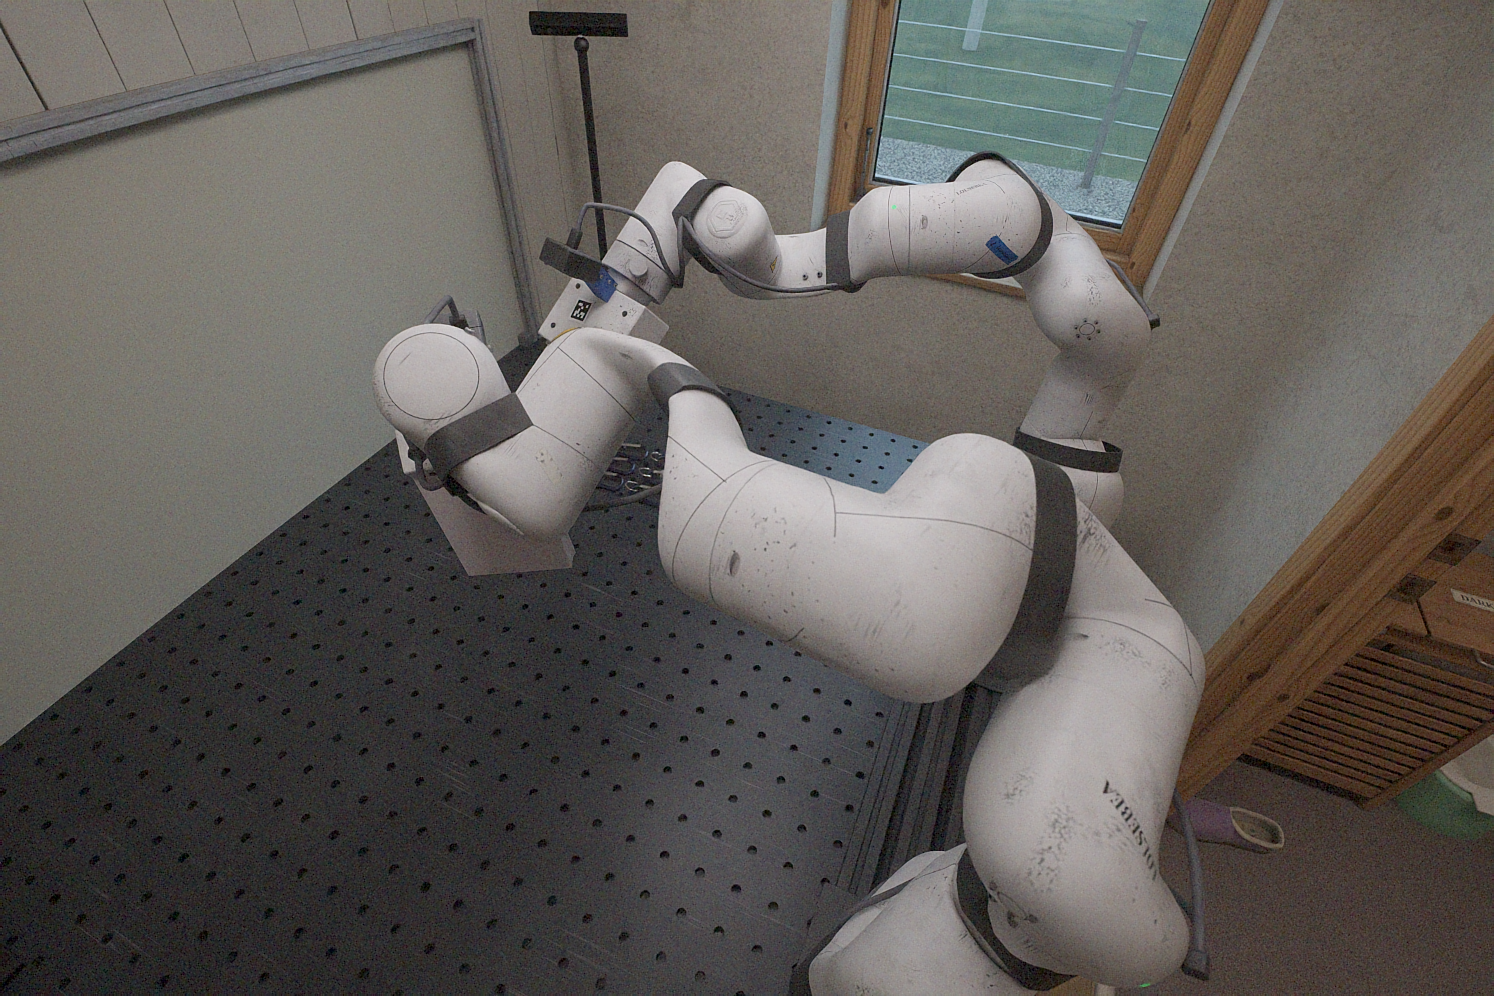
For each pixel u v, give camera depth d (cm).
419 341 39.9
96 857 81.8
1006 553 28.8
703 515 32.4
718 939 79.1
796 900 82.6
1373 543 94.0
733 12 144.0
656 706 100.8
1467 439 81.0
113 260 87.3
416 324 139.3
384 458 138.4
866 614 27.7
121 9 86.6
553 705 100.1
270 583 113.8
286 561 117.5
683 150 168.3
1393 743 150.2
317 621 108.8
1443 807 158.8
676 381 37.2
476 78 132.6
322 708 97.8
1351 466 100.6
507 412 40.6
